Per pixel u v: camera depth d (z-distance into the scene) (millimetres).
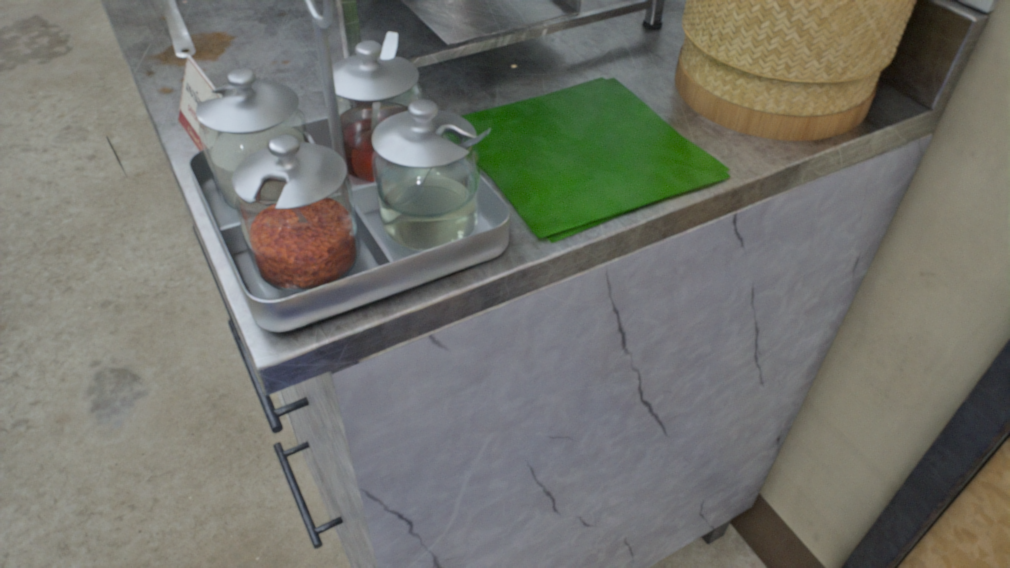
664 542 1120
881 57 626
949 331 793
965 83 688
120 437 1431
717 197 611
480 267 542
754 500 1220
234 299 516
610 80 729
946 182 738
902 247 809
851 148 669
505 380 623
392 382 549
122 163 2054
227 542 1285
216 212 575
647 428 828
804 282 794
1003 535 821
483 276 535
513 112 685
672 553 1177
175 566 1253
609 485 876
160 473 1377
